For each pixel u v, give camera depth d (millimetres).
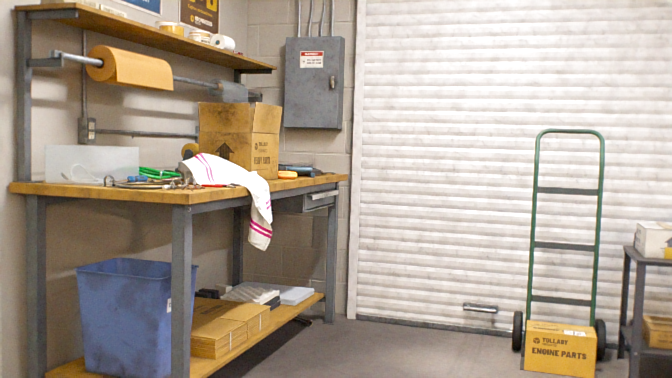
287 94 3868
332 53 3765
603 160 3050
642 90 3310
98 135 2711
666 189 3292
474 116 3584
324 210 3946
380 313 3795
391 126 3736
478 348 3347
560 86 3447
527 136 3506
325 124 3804
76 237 2611
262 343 3319
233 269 3897
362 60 3728
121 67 2434
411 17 3680
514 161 3527
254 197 2449
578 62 3410
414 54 3678
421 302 3720
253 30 4025
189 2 3350
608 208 3387
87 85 2627
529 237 3516
